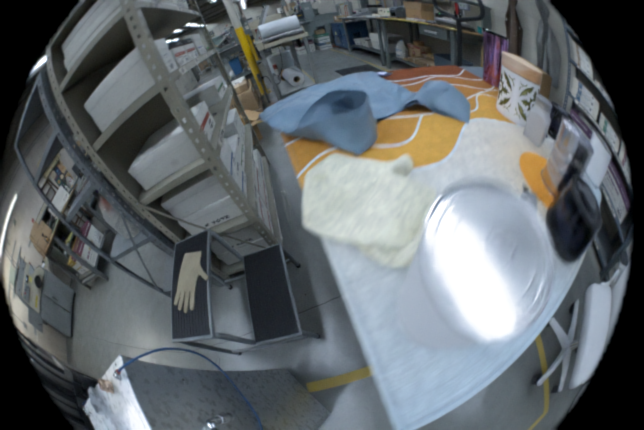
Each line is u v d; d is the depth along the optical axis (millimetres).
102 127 383
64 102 188
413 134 290
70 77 152
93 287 1513
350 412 657
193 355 943
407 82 409
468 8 863
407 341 148
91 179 426
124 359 191
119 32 219
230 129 1116
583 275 455
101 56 256
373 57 3127
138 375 193
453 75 415
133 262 1521
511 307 56
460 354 125
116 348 1002
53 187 1655
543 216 157
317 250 1180
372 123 265
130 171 546
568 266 108
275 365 861
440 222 88
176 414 188
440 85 287
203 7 4559
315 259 1151
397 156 269
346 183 254
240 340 635
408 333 137
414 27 2189
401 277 182
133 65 304
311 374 807
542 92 684
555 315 498
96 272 1343
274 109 439
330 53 3845
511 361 97
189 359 929
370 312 171
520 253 66
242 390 433
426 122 302
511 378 463
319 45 4168
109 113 366
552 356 362
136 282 1368
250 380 518
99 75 352
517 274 62
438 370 124
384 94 360
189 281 640
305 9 3575
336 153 288
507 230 74
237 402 365
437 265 77
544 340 466
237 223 855
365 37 3300
